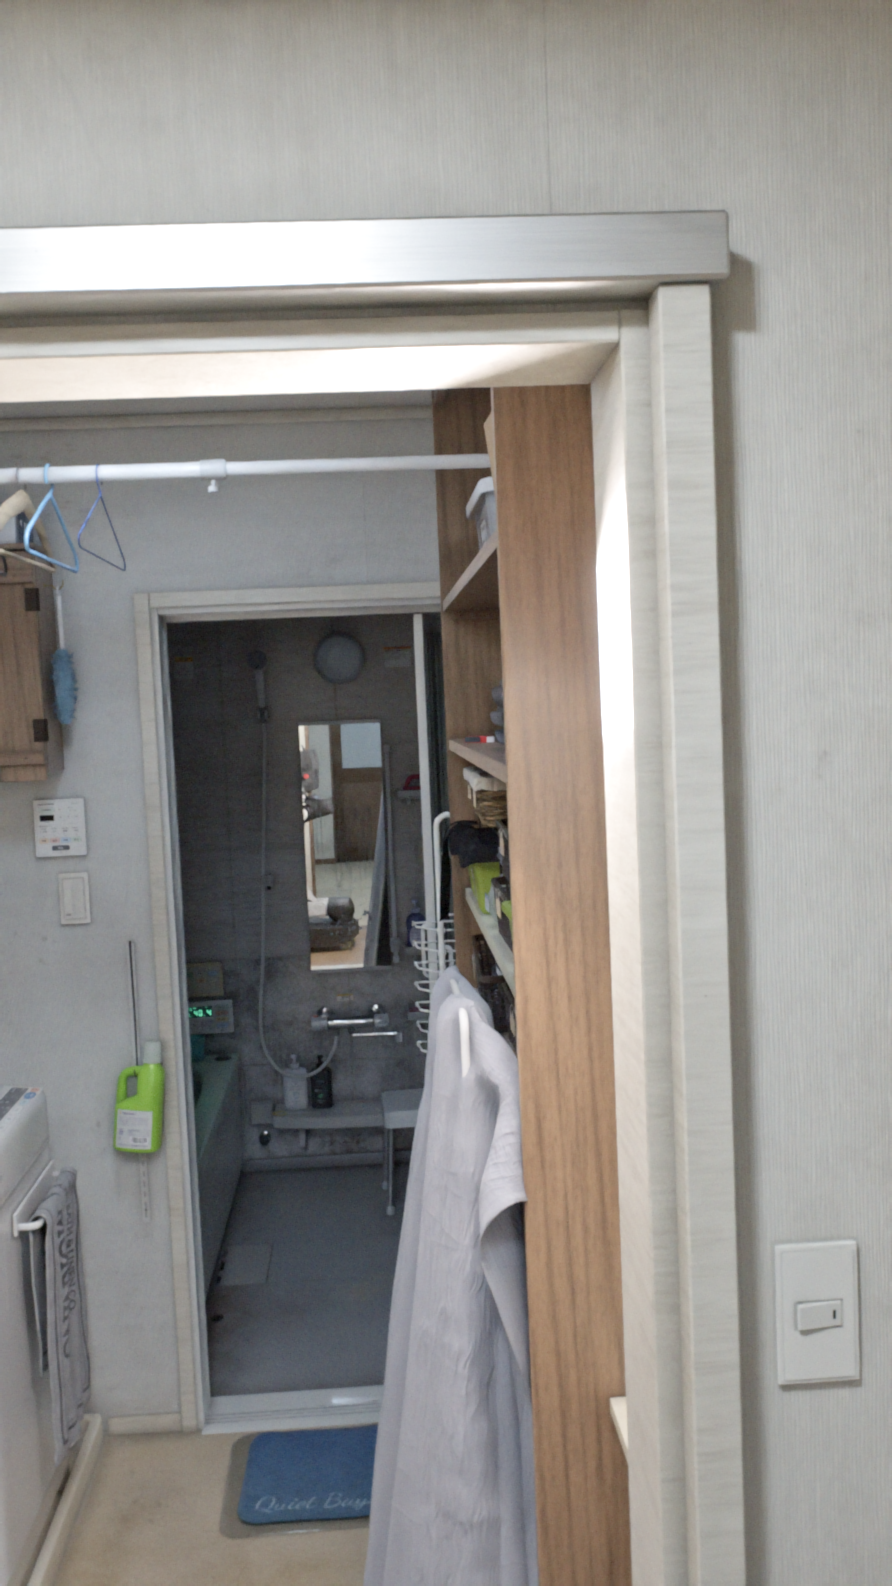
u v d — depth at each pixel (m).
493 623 2.718
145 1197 3.051
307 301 0.982
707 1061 1.016
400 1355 1.875
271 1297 3.777
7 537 2.794
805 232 1.025
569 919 1.549
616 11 1.006
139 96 0.990
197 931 4.748
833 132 1.021
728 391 1.030
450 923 3.459
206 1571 2.590
